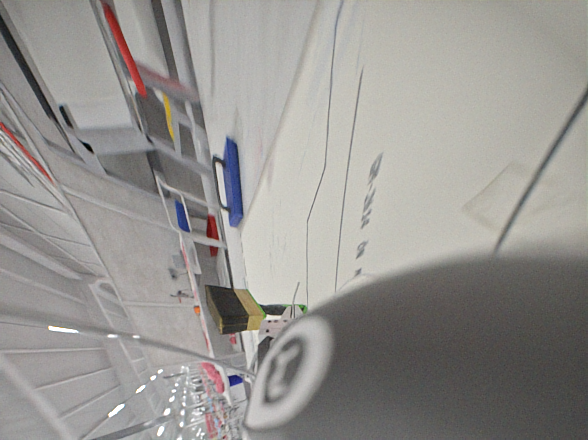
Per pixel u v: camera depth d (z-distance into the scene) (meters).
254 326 0.273
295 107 0.291
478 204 0.159
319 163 0.268
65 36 1.639
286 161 0.323
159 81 0.517
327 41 0.243
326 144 0.256
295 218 0.329
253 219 0.465
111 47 1.616
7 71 1.839
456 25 0.166
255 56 0.348
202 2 0.460
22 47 1.867
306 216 0.306
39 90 1.715
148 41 1.500
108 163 2.123
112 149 1.837
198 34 0.505
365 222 0.227
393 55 0.194
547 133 0.140
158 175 2.088
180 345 2.882
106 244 2.190
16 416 5.506
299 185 0.307
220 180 0.595
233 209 0.494
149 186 2.311
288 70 0.293
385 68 0.199
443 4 0.172
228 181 0.480
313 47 0.257
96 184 2.096
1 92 1.827
